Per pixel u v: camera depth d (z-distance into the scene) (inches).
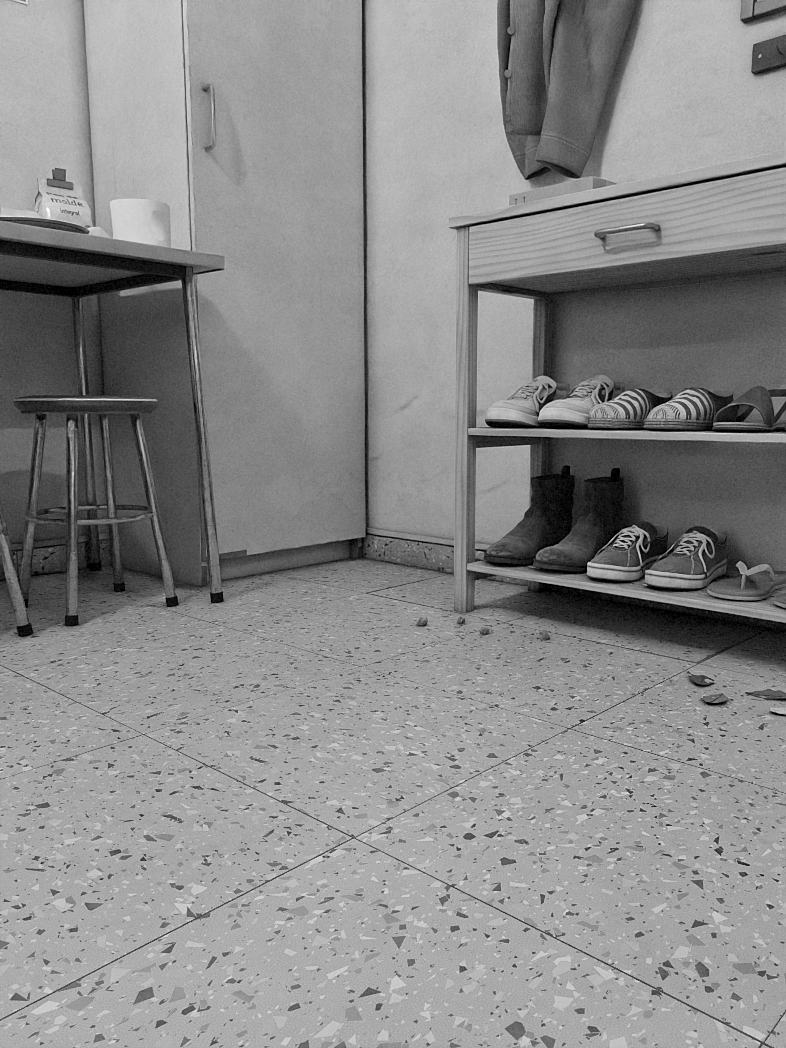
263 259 81.45
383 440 92.47
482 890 30.11
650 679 53.28
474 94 80.09
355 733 44.45
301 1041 23.07
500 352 80.83
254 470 82.86
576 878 30.90
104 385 89.24
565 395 71.98
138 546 87.71
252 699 49.65
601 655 58.40
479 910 28.93
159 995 24.88
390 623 66.99
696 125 66.31
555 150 69.00
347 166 88.11
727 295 65.87
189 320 70.84
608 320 72.88
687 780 38.98
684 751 42.24
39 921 28.47
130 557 89.04
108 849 32.99
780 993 25.01
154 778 39.20
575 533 68.36
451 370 85.09
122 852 32.76
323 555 93.02
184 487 80.87
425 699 49.58
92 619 68.43
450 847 33.02
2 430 82.87
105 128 84.09
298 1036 23.25
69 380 87.23
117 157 83.15
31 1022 23.88
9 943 27.34
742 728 45.27
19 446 84.17
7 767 40.49
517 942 27.24
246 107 78.62
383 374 91.52
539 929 27.95
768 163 50.51
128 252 64.37
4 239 59.51
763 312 64.19
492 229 64.52
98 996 24.87
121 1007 24.41
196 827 34.65
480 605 73.03
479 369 82.71
